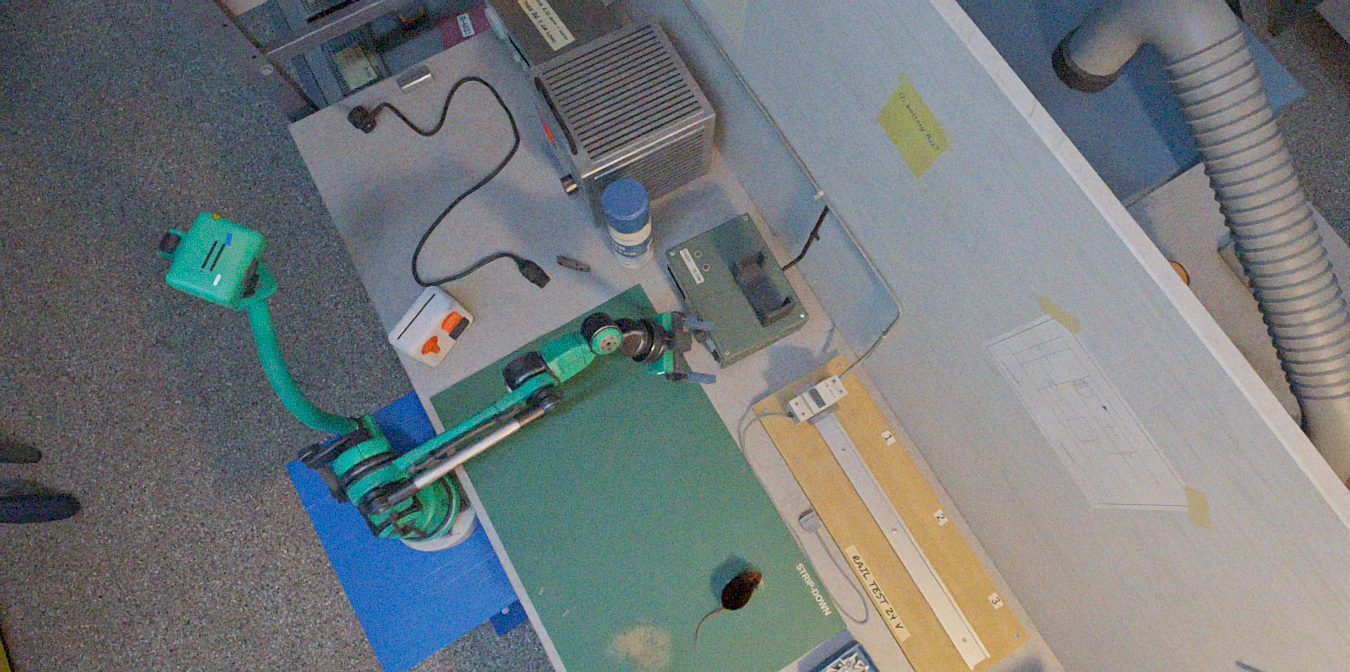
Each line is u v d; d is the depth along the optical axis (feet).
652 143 3.061
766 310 3.070
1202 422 1.574
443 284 3.531
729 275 3.299
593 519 3.225
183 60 7.073
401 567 3.444
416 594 3.411
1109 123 2.240
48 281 6.424
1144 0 1.917
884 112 2.101
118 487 5.934
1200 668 2.089
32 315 6.335
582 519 3.224
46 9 7.232
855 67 2.123
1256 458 1.482
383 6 3.613
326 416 2.933
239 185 6.703
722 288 3.281
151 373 6.203
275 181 6.718
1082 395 1.933
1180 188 3.681
